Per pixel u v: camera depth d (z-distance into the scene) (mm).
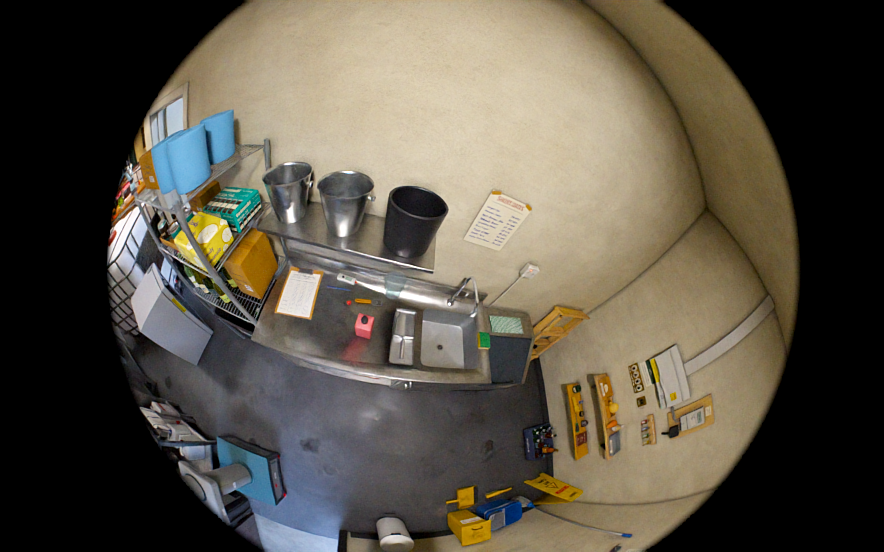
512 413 1698
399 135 561
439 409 1514
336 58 287
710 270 582
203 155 167
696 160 391
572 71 335
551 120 504
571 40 232
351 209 571
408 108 487
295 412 965
